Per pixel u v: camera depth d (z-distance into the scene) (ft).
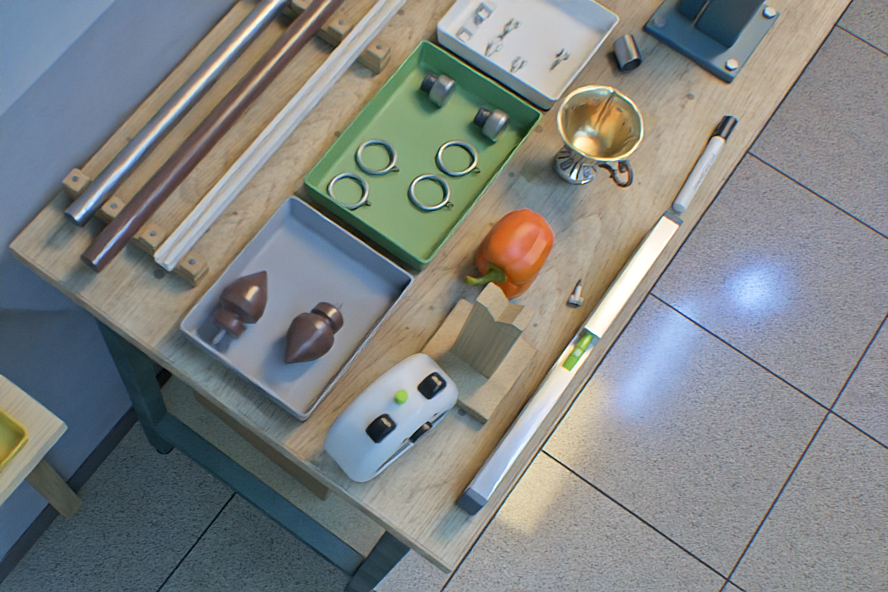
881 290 6.819
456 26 3.820
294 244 3.517
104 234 3.364
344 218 3.526
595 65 3.796
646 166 3.667
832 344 6.684
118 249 3.384
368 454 2.982
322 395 3.238
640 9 3.881
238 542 6.159
